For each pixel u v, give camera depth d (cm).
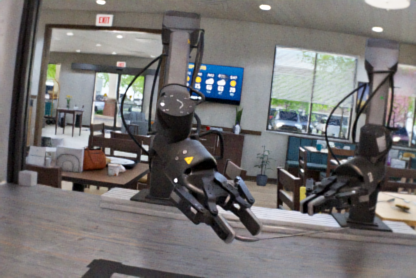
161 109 62.1
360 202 63.6
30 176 107.0
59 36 1101.2
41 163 208.1
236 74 702.0
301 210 63.8
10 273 53.4
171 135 64.0
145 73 1458.8
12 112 106.2
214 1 586.7
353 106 694.2
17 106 106.9
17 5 103.4
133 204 95.3
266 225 92.3
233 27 705.5
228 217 92.7
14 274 53.4
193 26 86.3
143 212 95.1
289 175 219.4
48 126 1388.6
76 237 73.3
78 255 64.8
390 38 654.7
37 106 756.7
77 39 1138.4
